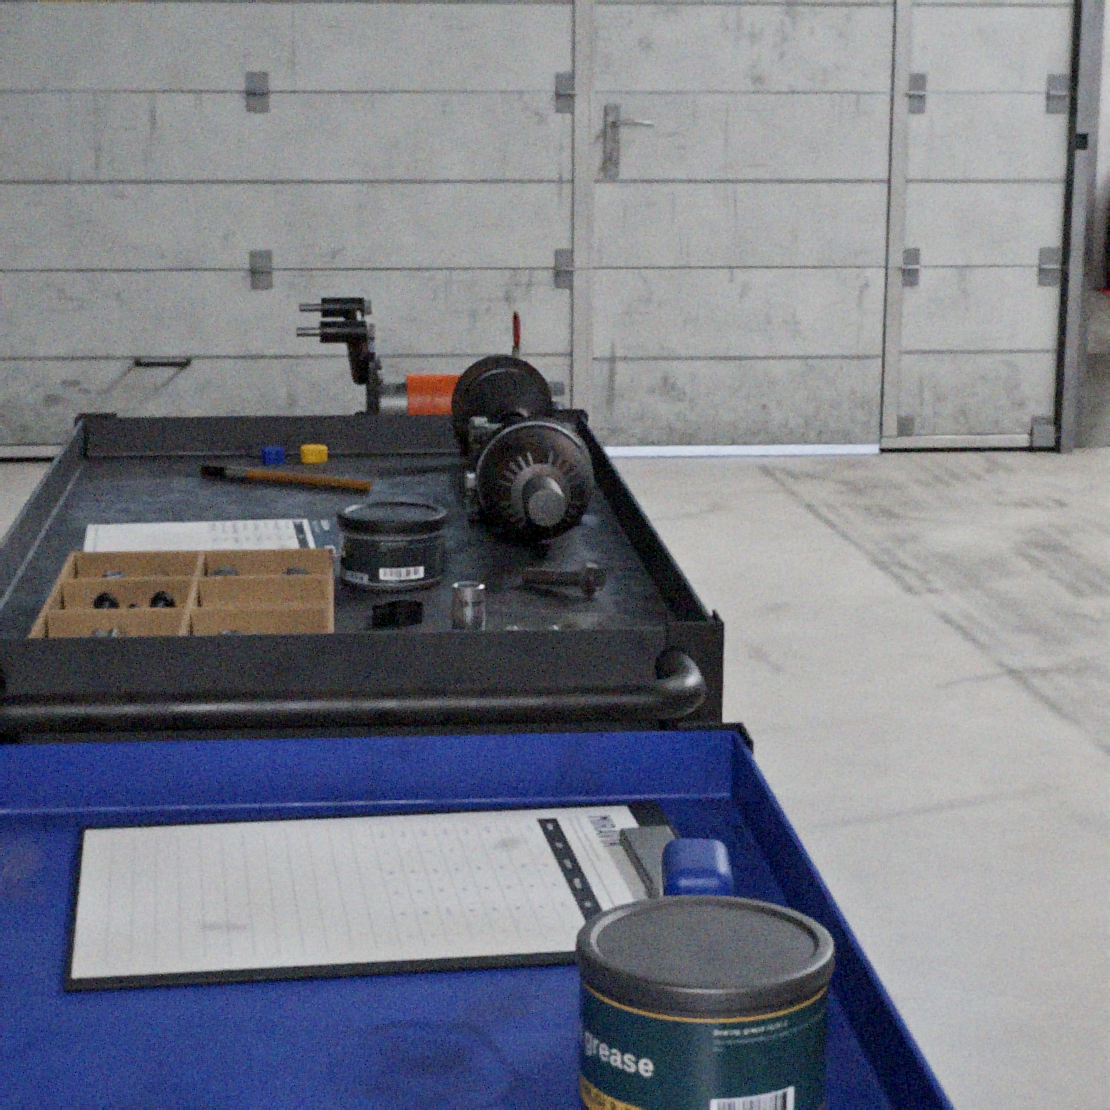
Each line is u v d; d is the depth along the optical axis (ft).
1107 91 23.960
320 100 23.151
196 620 5.493
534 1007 3.558
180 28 22.899
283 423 7.943
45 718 4.738
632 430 24.092
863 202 23.807
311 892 3.995
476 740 4.469
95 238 23.244
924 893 11.959
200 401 23.662
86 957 3.712
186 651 5.071
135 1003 3.567
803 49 23.441
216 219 23.304
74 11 22.783
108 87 22.956
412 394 9.974
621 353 23.919
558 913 3.905
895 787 13.631
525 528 6.376
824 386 24.165
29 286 23.287
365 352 9.690
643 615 5.801
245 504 7.131
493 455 6.409
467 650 5.123
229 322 23.524
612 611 5.840
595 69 23.312
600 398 23.996
